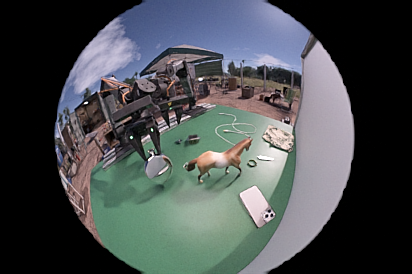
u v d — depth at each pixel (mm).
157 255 90
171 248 128
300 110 458
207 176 358
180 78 580
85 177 829
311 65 144
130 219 185
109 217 147
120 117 187
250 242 130
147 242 127
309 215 52
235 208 241
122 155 451
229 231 179
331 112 77
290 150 381
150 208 244
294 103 3819
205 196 290
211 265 76
